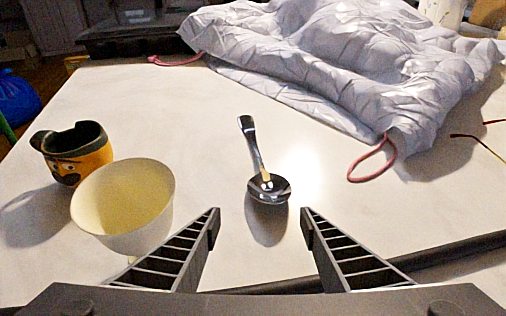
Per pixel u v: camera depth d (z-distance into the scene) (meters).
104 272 0.238
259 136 0.393
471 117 0.432
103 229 0.220
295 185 0.320
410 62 0.383
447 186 0.310
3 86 2.026
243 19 0.588
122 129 0.417
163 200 0.239
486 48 0.529
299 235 0.268
